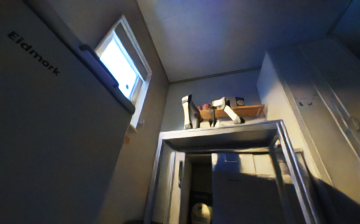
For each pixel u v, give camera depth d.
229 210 0.996
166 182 1.755
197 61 2.334
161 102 2.374
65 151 0.379
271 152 0.926
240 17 1.731
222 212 1.003
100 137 0.496
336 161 0.892
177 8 1.730
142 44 1.824
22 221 0.290
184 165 1.325
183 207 1.208
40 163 0.324
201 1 1.642
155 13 1.806
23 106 0.301
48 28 0.356
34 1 0.327
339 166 0.874
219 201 1.045
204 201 1.359
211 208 1.302
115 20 1.328
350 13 1.470
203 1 1.640
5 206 0.268
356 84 1.104
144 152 1.731
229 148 1.065
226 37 1.952
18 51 0.297
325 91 1.155
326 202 0.837
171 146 1.203
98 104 0.495
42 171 0.327
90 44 1.039
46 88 0.344
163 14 1.805
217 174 1.151
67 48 0.400
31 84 0.316
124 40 1.506
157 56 2.293
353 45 1.456
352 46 1.467
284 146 0.677
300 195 0.565
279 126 0.732
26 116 0.305
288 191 0.948
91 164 0.455
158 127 2.195
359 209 0.754
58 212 0.355
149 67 1.981
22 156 0.295
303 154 1.036
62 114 0.377
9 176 0.275
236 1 1.603
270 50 1.611
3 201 0.266
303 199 0.552
